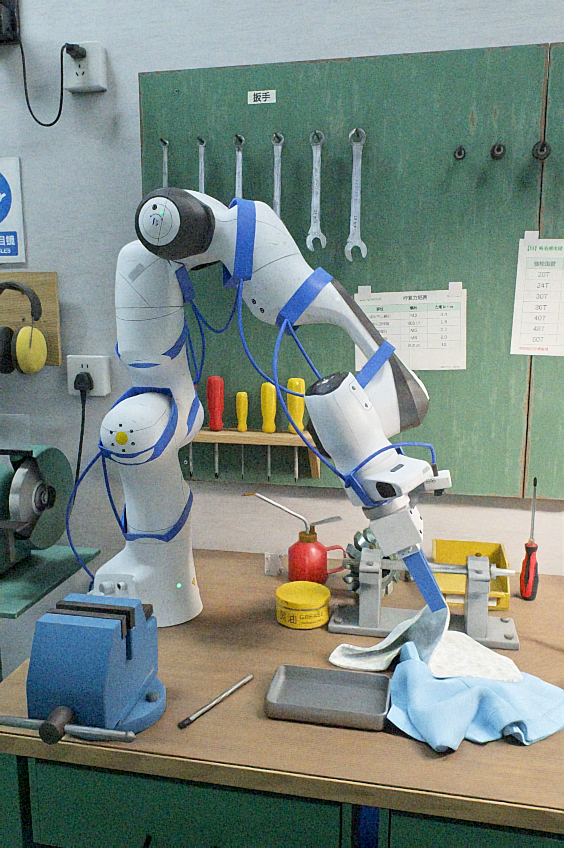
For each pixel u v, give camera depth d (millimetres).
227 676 1019
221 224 1035
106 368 1507
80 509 1597
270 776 819
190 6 1364
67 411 1563
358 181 1298
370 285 1350
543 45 1221
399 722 882
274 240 1023
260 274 1019
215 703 943
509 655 1078
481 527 1415
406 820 821
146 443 1065
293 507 1491
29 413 1583
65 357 1542
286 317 1022
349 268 1353
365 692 971
